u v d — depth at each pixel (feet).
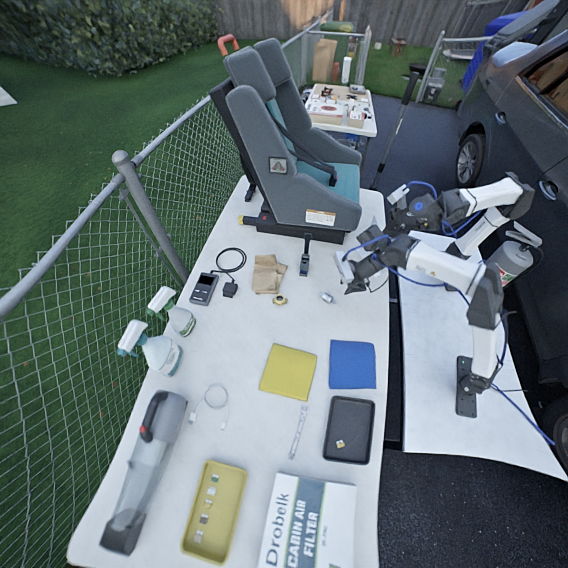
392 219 2.379
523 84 5.081
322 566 1.420
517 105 5.067
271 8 26.532
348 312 2.744
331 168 3.002
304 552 1.454
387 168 8.658
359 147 9.516
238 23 28.317
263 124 1.995
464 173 8.051
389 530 3.146
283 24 27.626
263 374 2.336
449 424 2.011
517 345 4.794
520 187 1.781
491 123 5.882
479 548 3.086
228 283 2.874
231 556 1.529
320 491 1.672
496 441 1.901
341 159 3.379
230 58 1.732
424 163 9.055
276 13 26.832
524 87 5.032
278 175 2.429
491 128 5.873
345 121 5.632
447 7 23.996
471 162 7.239
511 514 3.274
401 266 1.958
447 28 25.034
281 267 3.046
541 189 4.050
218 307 2.780
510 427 1.960
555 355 3.694
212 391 2.266
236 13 27.508
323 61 13.485
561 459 3.475
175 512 1.663
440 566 2.985
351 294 2.872
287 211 2.818
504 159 5.326
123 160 2.732
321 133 3.135
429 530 3.147
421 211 1.912
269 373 2.342
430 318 2.663
